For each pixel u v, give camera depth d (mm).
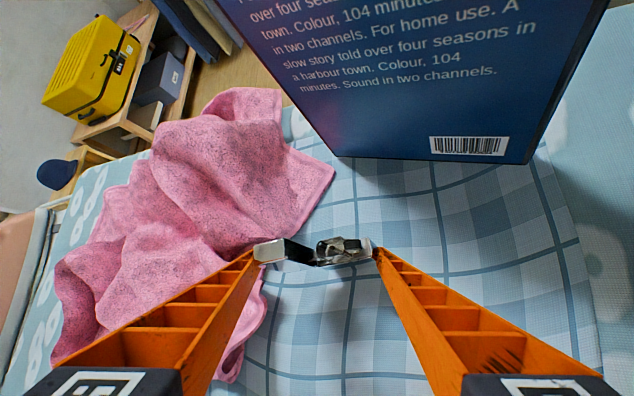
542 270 153
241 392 207
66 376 71
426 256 182
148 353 91
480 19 94
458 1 91
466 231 176
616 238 145
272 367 203
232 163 209
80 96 1380
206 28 1638
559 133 172
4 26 1479
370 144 199
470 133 155
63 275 260
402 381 163
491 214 173
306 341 198
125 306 248
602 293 141
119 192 334
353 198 219
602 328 136
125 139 1869
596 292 142
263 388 201
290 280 220
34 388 67
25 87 1526
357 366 178
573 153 166
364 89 145
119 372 72
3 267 402
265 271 233
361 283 195
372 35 112
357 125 180
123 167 398
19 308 401
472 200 181
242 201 214
